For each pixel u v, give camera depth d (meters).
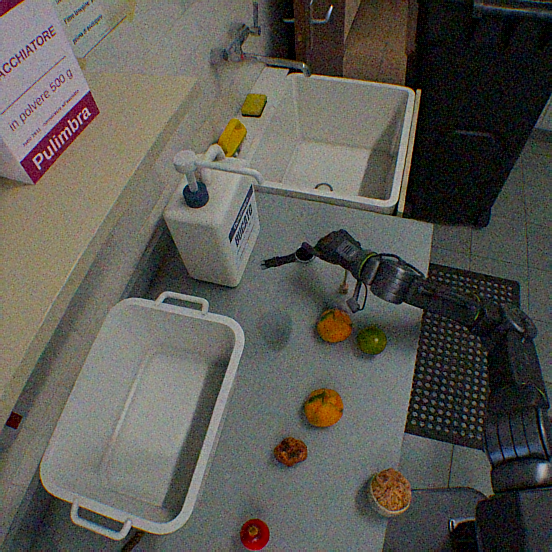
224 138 1.177
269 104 1.381
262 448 0.816
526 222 2.176
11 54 0.360
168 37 0.883
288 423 0.839
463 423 1.664
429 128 1.708
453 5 1.270
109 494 0.728
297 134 1.657
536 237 2.120
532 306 1.915
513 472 0.551
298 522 0.741
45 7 0.375
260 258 1.053
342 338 0.900
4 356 0.332
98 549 0.729
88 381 0.754
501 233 2.146
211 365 0.910
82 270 0.389
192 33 0.975
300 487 0.773
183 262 0.977
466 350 1.820
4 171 0.438
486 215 2.070
